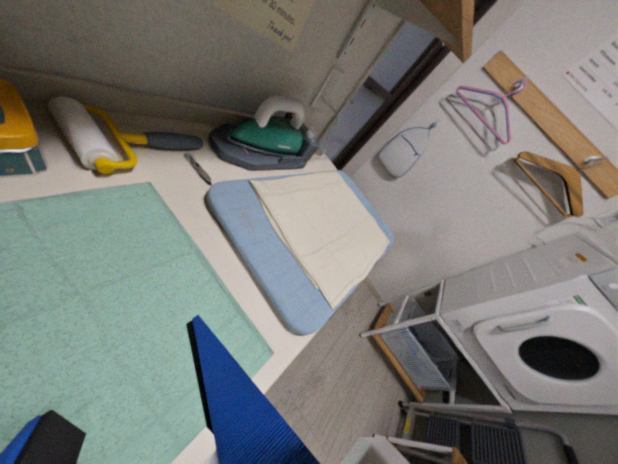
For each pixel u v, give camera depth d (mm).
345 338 1520
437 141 1328
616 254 1040
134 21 302
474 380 1432
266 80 513
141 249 280
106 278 244
